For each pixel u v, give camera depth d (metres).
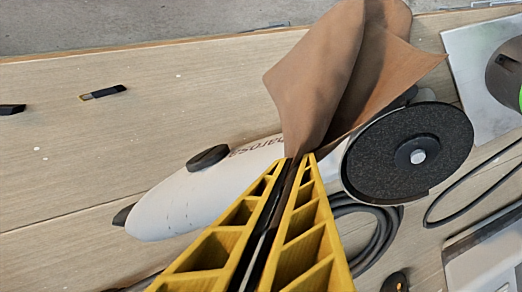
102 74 0.144
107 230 0.152
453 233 0.270
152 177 0.158
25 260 0.139
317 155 0.071
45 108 0.136
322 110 0.081
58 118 0.139
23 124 0.133
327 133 0.091
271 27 0.793
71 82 0.139
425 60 0.134
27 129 0.134
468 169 0.271
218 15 0.804
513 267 0.234
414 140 0.155
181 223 0.124
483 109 0.257
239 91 0.174
